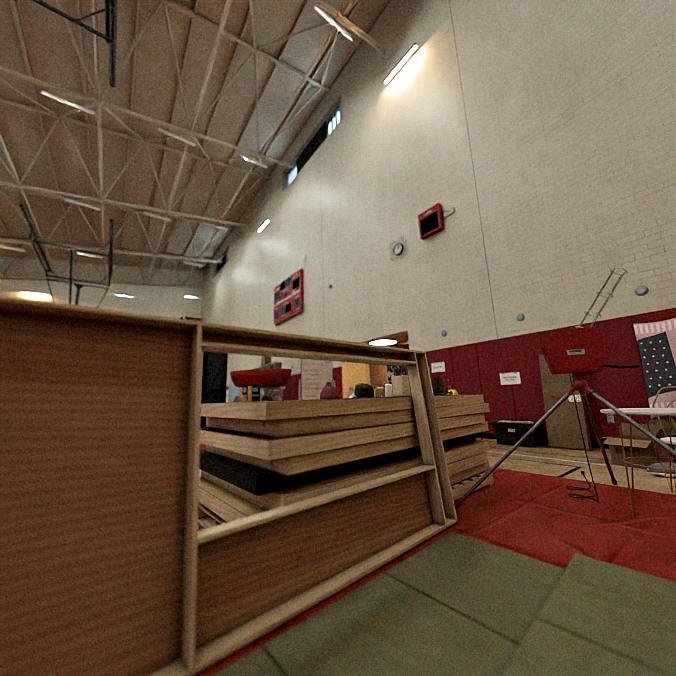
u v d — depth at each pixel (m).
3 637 0.810
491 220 6.310
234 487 1.899
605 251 4.758
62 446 0.984
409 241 8.101
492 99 6.539
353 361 1.945
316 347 1.804
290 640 1.075
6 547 0.854
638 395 4.271
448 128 7.407
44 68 10.090
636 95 4.628
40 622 0.857
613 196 4.740
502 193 6.173
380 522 1.753
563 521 2.048
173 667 0.990
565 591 1.241
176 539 1.111
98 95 9.638
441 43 7.830
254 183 16.969
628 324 4.422
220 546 1.196
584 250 4.978
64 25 9.054
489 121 6.549
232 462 1.918
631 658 0.925
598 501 2.337
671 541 1.732
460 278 6.770
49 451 0.962
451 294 6.918
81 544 0.951
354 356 1.868
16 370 0.964
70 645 0.881
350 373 10.140
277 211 15.653
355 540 1.609
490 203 6.361
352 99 10.949
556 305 5.228
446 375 6.765
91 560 0.956
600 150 4.927
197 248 24.284
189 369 1.304
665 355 3.948
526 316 5.598
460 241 6.855
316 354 1.674
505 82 6.337
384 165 9.201
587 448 4.413
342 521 1.590
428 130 7.917
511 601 1.237
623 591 1.229
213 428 2.271
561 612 1.124
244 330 1.428
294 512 1.340
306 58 11.067
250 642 1.109
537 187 5.647
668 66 4.372
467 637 1.061
